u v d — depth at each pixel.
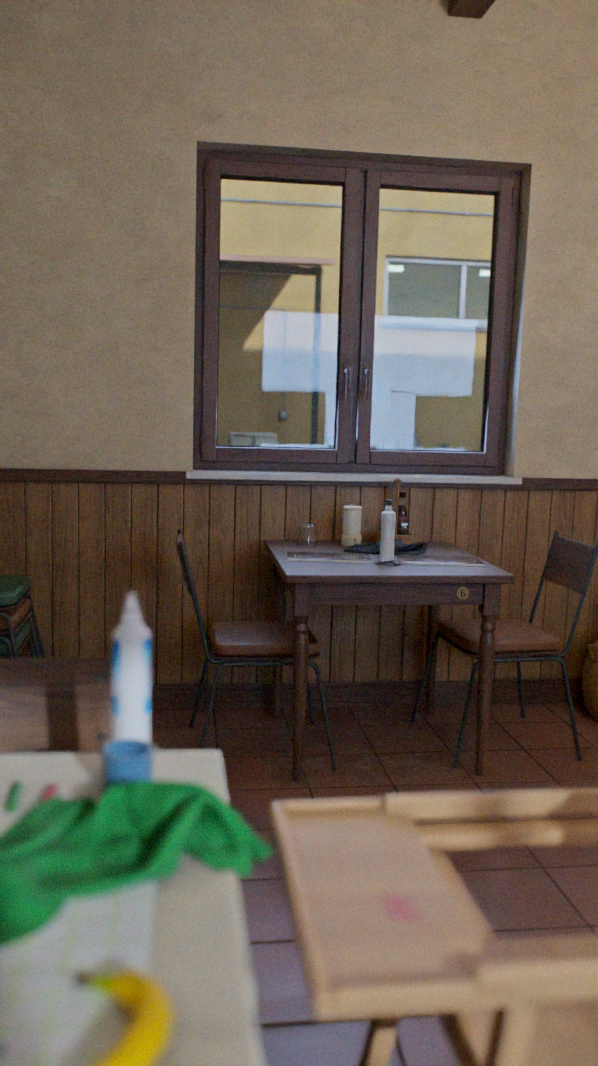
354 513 3.657
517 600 4.030
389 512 3.300
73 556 3.748
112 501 3.737
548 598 4.048
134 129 3.548
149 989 0.796
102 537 3.752
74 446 3.686
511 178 3.860
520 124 3.740
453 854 2.672
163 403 3.709
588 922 2.331
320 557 3.329
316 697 3.955
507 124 3.734
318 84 3.614
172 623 3.840
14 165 3.509
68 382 3.648
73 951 0.901
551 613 4.059
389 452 3.955
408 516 3.916
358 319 3.879
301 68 3.597
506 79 3.708
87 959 0.888
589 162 3.800
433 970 0.914
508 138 3.742
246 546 3.836
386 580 3.053
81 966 0.877
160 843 1.050
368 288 3.845
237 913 0.981
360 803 1.274
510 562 4.001
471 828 1.261
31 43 3.456
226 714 3.844
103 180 3.559
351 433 3.944
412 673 4.012
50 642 3.784
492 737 3.657
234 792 3.064
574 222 3.827
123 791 1.140
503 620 3.707
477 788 3.152
